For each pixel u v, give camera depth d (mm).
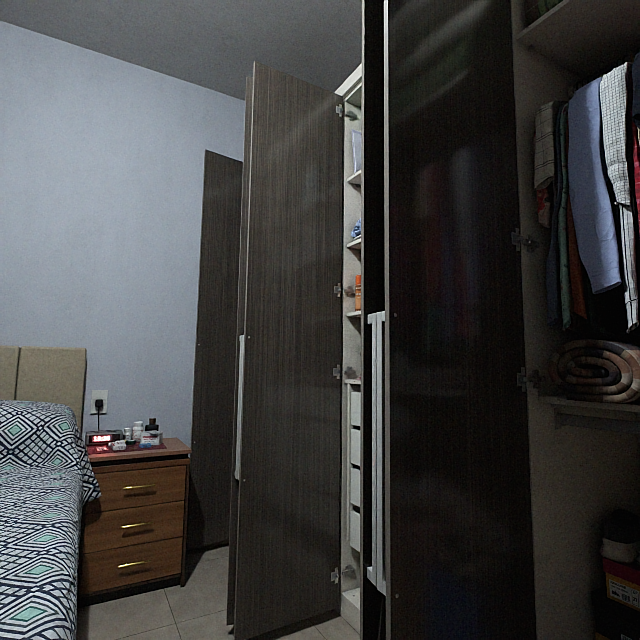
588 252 1012
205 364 2420
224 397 2476
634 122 940
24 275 2120
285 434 1701
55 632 633
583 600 1124
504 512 990
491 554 954
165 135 2527
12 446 1578
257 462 1630
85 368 2212
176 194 2527
